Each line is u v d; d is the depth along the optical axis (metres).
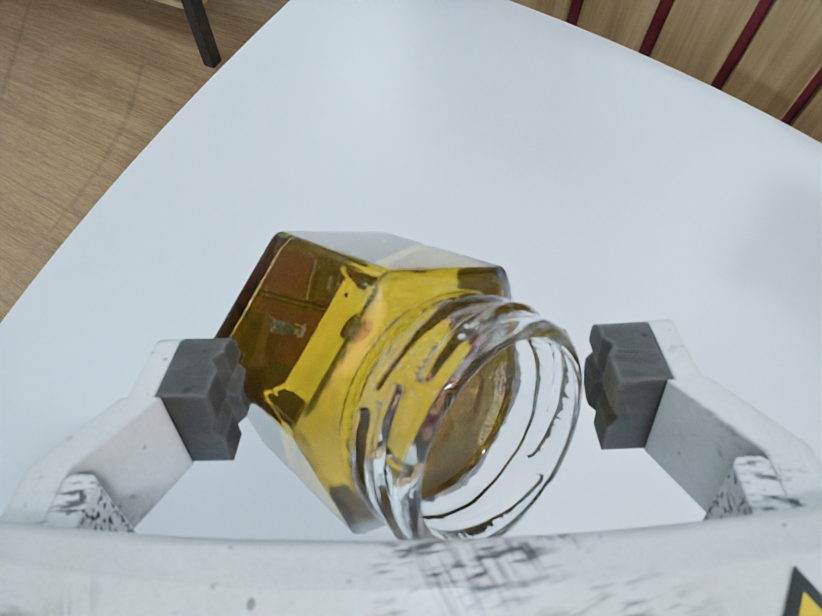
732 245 0.348
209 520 0.276
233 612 0.052
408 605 0.052
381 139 0.376
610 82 0.404
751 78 0.598
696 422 0.083
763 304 0.331
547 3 0.655
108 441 0.082
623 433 0.095
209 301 0.326
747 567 0.051
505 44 0.418
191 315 0.322
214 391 0.094
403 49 0.413
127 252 0.338
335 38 0.417
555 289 0.333
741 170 0.374
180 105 1.536
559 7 0.652
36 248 1.342
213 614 0.052
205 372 0.094
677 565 0.053
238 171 0.364
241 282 0.331
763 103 0.616
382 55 0.410
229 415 0.100
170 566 0.057
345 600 0.053
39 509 0.071
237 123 0.381
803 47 0.530
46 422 0.293
